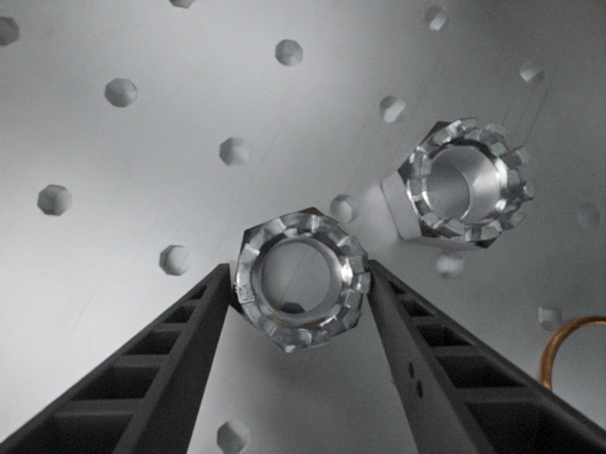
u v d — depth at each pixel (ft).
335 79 0.579
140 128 0.536
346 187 0.564
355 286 0.454
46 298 0.500
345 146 0.570
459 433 0.218
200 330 0.347
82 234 0.513
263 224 0.468
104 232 0.517
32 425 0.223
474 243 0.499
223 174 0.544
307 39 0.580
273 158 0.555
